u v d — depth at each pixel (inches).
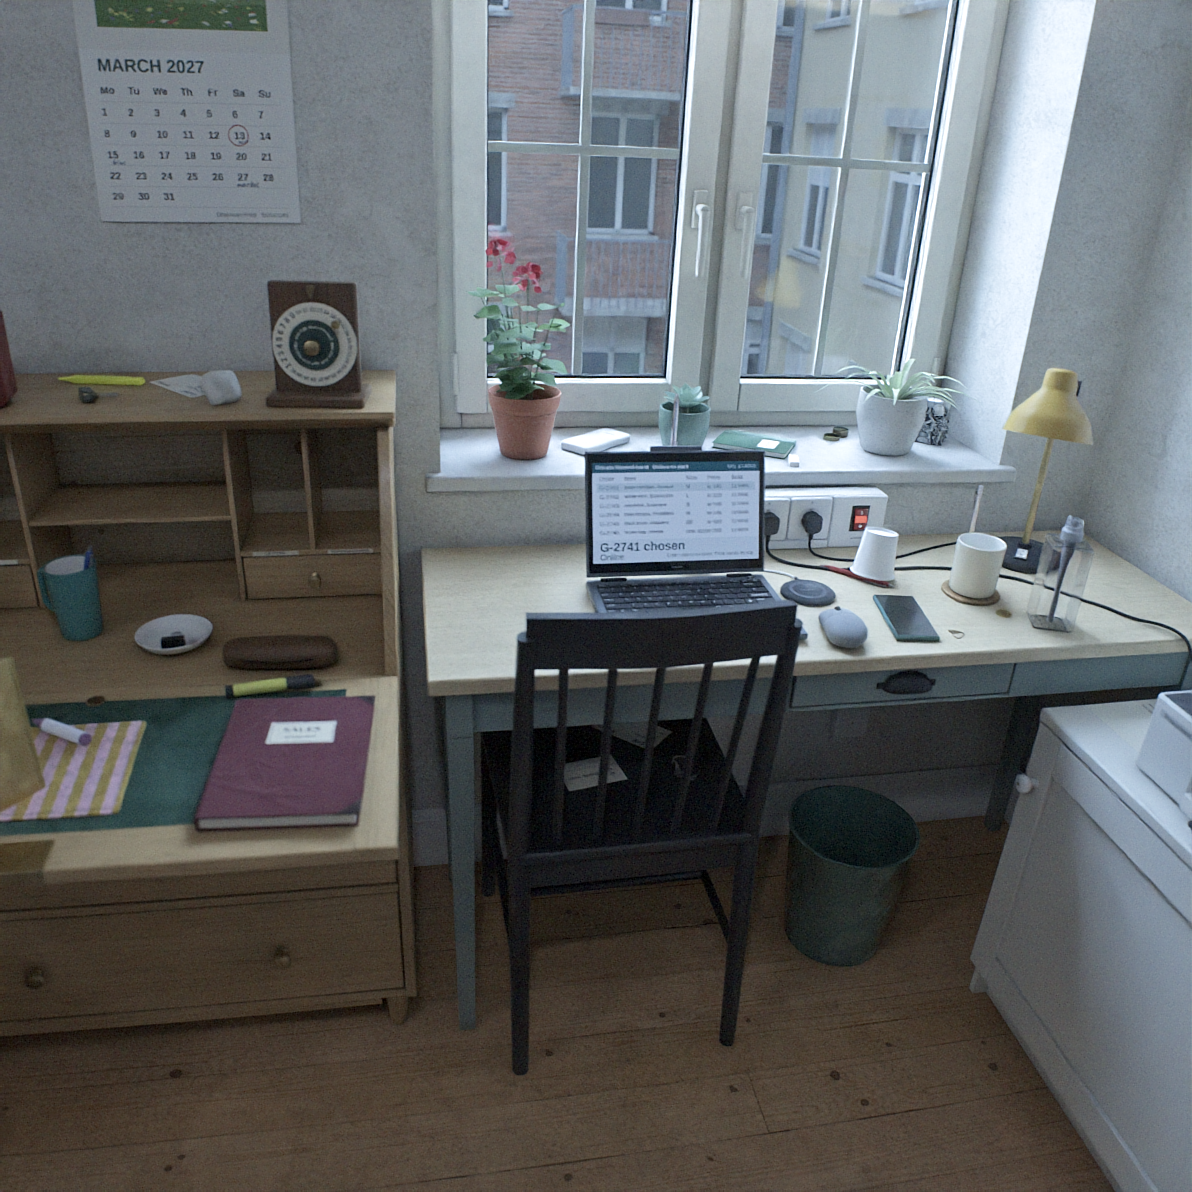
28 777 43.32
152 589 62.99
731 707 60.08
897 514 77.20
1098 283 71.60
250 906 60.25
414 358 65.27
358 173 59.70
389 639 55.05
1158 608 66.87
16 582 58.91
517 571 67.51
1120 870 55.87
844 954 74.16
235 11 54.51
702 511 65.69
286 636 55.22
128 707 50.66
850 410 83.23
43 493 60.16
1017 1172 59.93
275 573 61.71
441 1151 59.91
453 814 59.61
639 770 66.79
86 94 54.92
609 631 50.72
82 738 46.93
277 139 57.83
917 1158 60.69
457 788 58.79
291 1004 64.42
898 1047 68.39
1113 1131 56.29
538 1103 63.31
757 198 74.14
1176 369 69.57
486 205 71.11
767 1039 68.67
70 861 40.22
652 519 65.13
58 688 51.94
